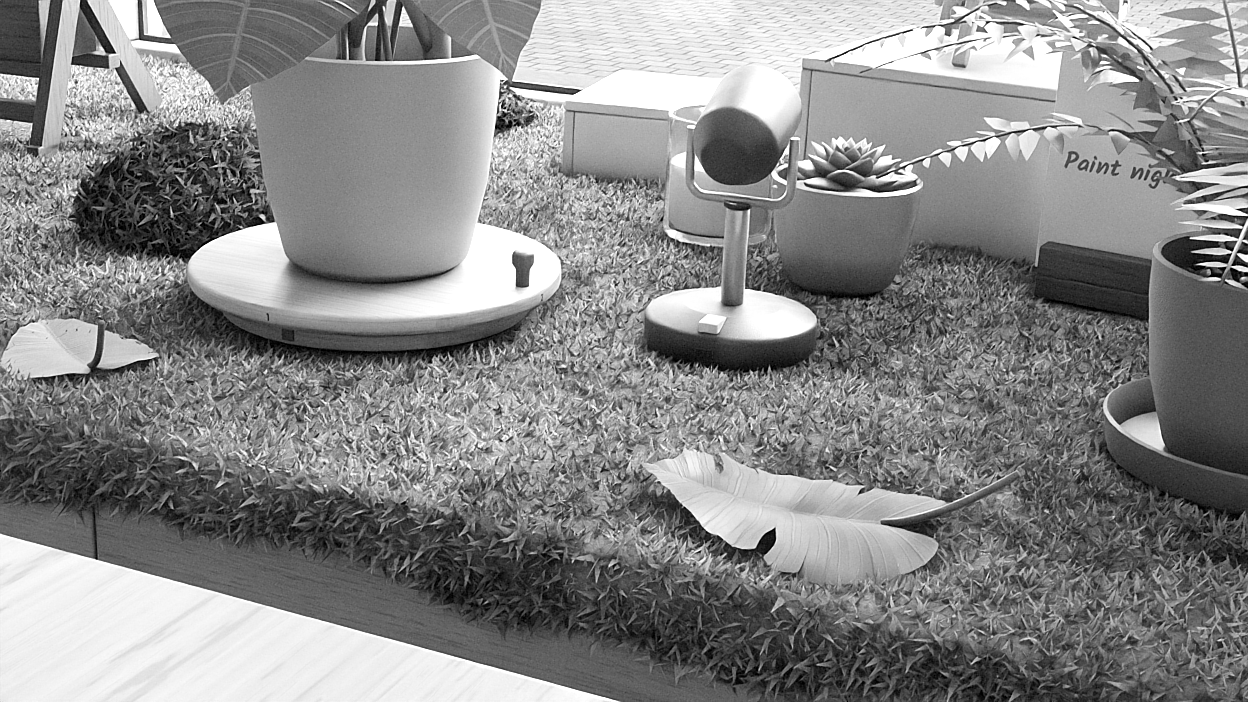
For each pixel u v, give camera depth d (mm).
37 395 881
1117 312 1117
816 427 871
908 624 683
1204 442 830
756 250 1194
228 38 873
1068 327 1056
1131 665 661
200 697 242
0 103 1405
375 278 1005
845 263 1100
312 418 869
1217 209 662
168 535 840
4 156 1365
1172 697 639
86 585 272
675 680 731
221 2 877
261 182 1151
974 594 700
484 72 988
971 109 1199
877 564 734
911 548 744
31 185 1299
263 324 967
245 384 902
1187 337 816
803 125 1267
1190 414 829
